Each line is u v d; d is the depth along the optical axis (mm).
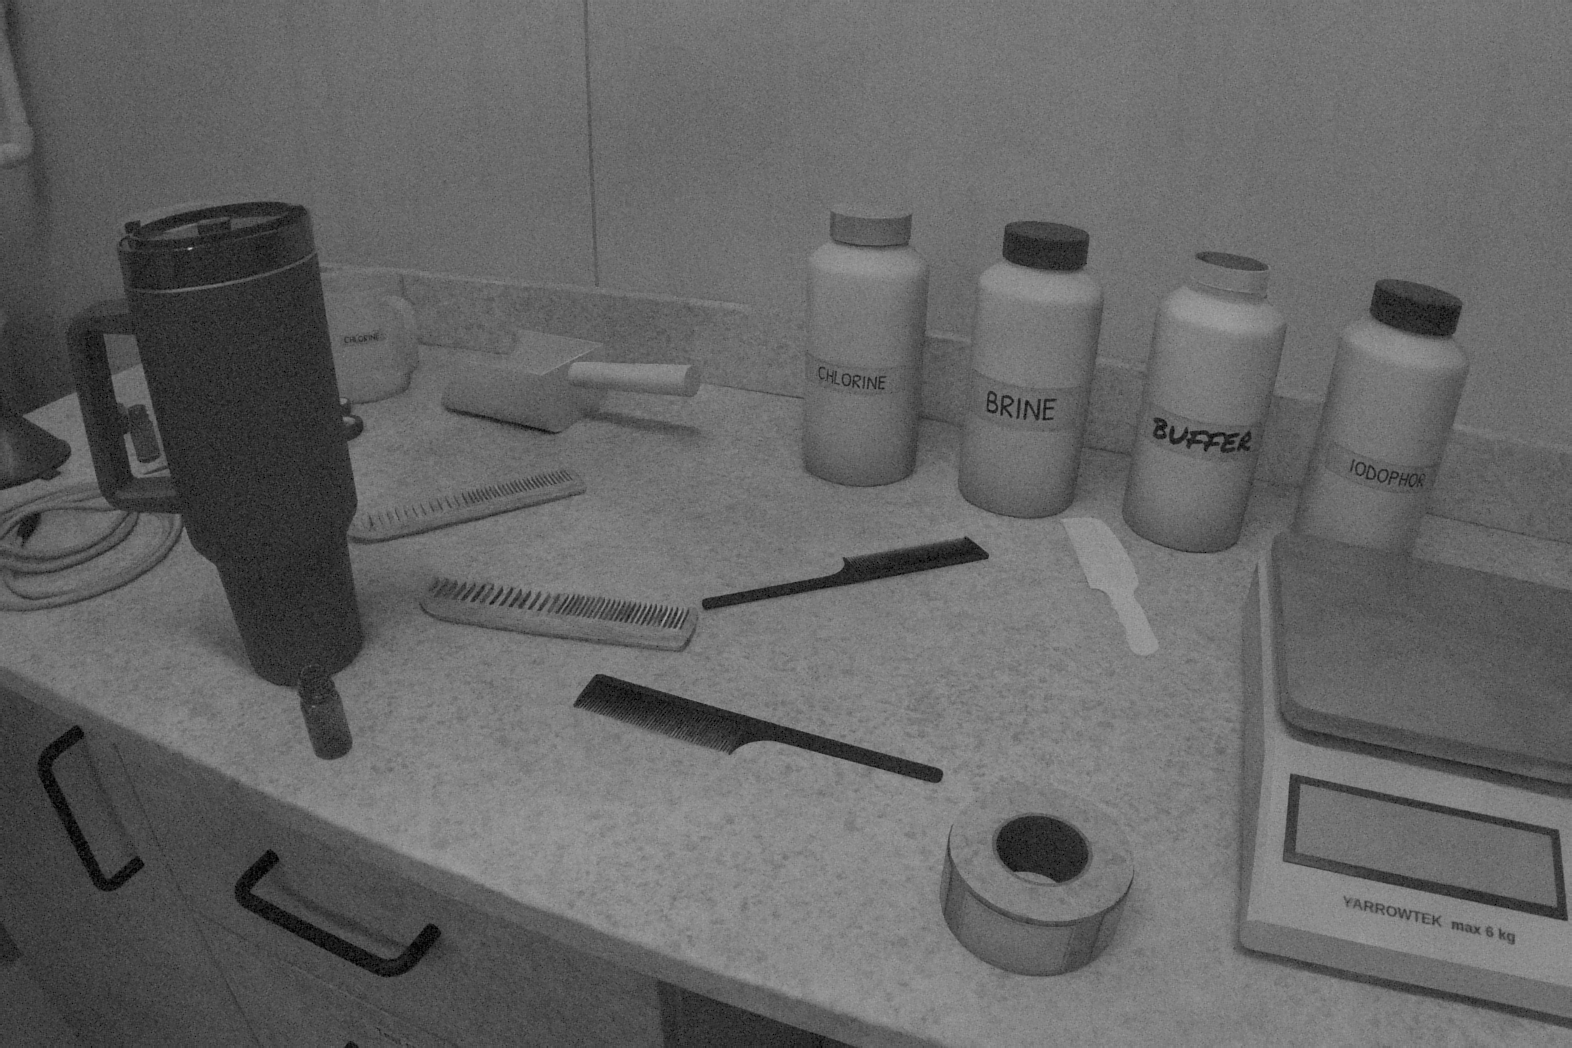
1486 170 665
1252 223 754
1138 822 483
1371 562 559
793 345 929
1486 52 629
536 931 445
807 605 648
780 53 826
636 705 554
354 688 560
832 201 874
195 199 1144
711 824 480
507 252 1018
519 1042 572
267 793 485
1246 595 667
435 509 740
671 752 524
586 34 876
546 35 890
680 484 793
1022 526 745
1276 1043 370
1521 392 726
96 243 1251
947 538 727
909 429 788
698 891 444
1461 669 466
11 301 1390
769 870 456
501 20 898
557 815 482
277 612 530
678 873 453
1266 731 466
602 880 447
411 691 560
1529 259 681
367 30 951
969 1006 392
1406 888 394
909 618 637
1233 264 649
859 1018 390
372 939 580
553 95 917
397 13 931
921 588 668
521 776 504
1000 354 704
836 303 728
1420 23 638
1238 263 653
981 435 742
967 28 763
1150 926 426
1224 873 452
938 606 650
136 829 659
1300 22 670
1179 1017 384
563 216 975
